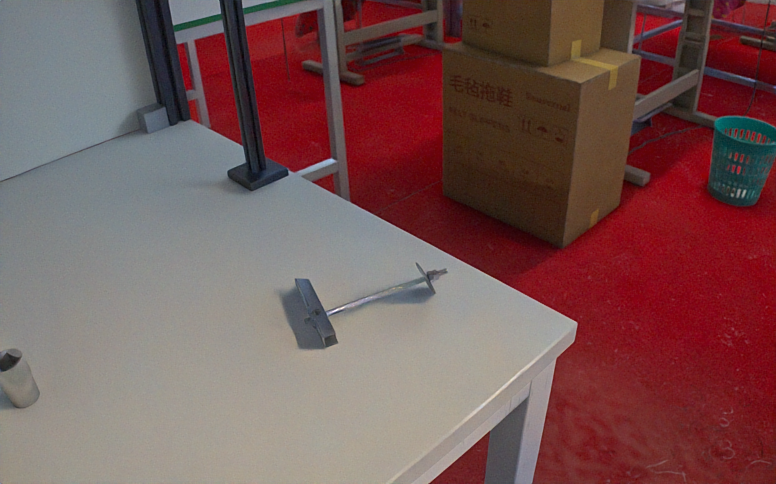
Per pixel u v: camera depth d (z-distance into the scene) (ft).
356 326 1.786
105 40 2.887
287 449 1.420
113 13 2.859
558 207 6.096
